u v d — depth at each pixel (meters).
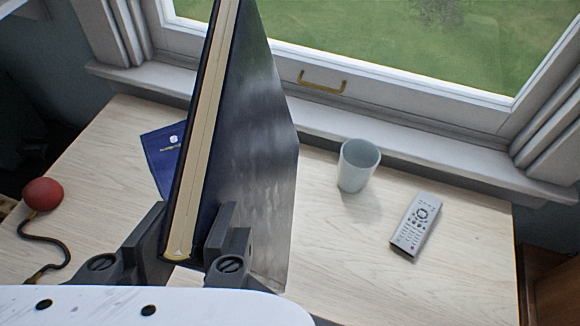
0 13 0.646
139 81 0.865
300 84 0.858
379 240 0.719
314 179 0.797
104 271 0.118
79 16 0.794
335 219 0.741
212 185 0.154
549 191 0.739
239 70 0.183
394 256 0.700
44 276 0.639
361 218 0.746
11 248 0.665
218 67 0.179
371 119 0.831
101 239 0.686
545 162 0.712
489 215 0.768
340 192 0.781
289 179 0.325
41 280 0.634
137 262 0.130
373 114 0.840
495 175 0.755
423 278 0.677
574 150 0.669
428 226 0.720
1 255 0.656
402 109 0.821
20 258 0.655
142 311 0.080
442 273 0.685
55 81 1.054
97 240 0.684
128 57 0.876
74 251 0.669
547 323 0.722
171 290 0.088
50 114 1.218
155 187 0.761
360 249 0.705
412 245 0.693
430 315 0.638
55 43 0.920
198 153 0.161
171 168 0.789
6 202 0.914
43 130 1.099
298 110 0.834
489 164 0.772
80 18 0.798
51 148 1.099
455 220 0.756
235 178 0.180
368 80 0.788
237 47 0.181
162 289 0.088
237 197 0.184
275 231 0.273
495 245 0.727
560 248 0.935
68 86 1.054
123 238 0.690
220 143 0.162
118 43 0.826
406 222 0.719
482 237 0.736
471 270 0.692
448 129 0.822
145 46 0.874
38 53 0.975
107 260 0.127
